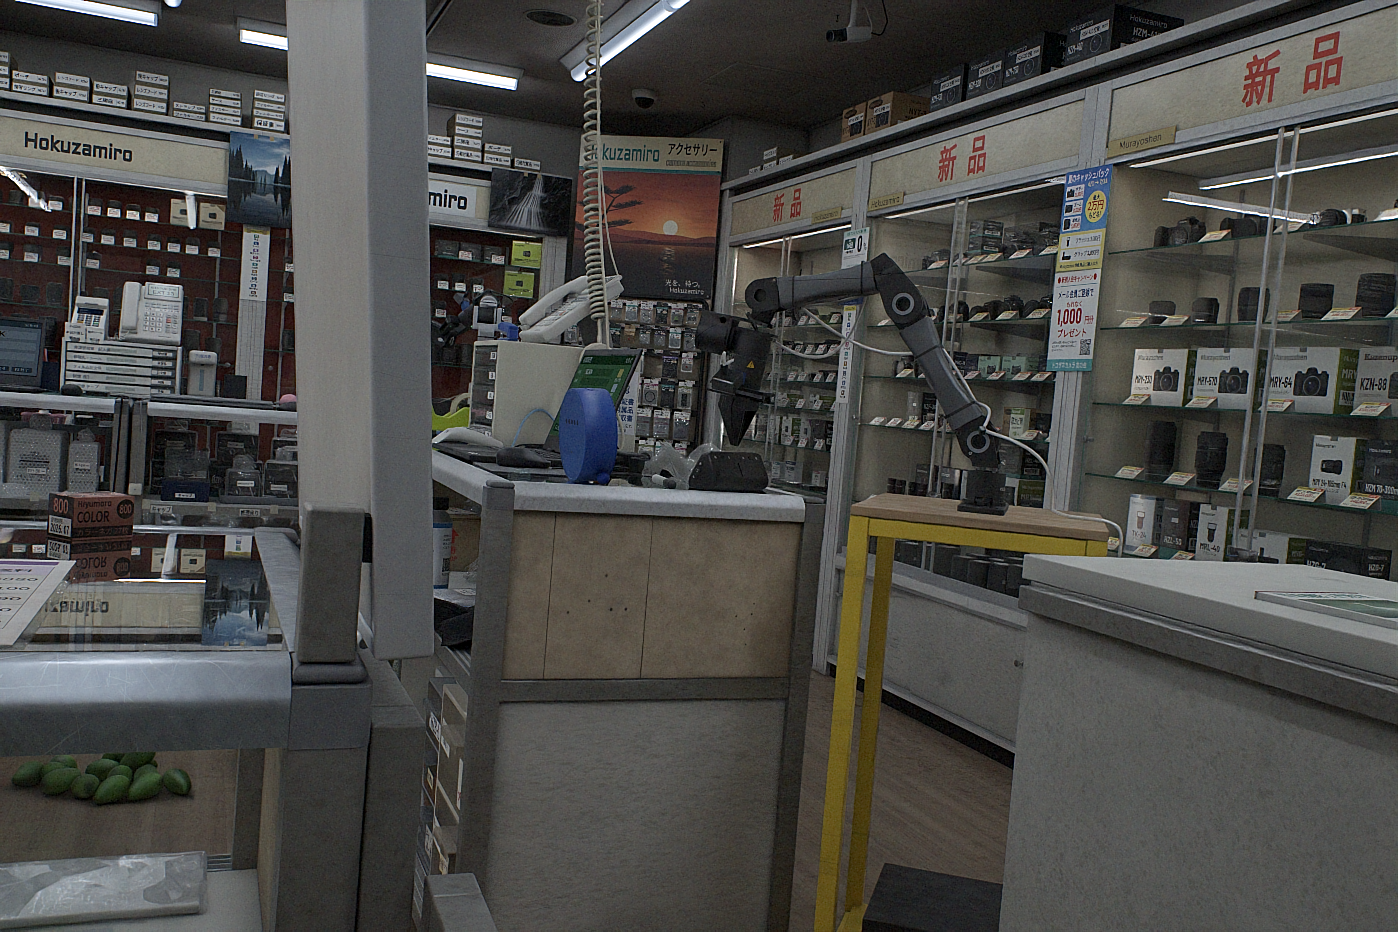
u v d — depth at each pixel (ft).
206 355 14.506
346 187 2.498
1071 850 4.725
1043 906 4.860
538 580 6.701
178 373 14.311
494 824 6.729
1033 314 13.371
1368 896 3.560
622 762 6.967
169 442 14.136
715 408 20.877
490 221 21.087
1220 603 4.108
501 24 16.882
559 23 16.586
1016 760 5.059
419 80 2.180
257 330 19.984
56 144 18.796
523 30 17.075
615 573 6.854
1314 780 3.741
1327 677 3.621
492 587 6.573
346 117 2.460
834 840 6.645
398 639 2.249
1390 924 3.494
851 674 6.589
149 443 14.952
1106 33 12.412
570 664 6.805
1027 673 5.021
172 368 15.017
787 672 7.294
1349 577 5.234
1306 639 3.791
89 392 13.624
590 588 6.809
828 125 20.918
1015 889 5.025
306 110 3.343
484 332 13.539
